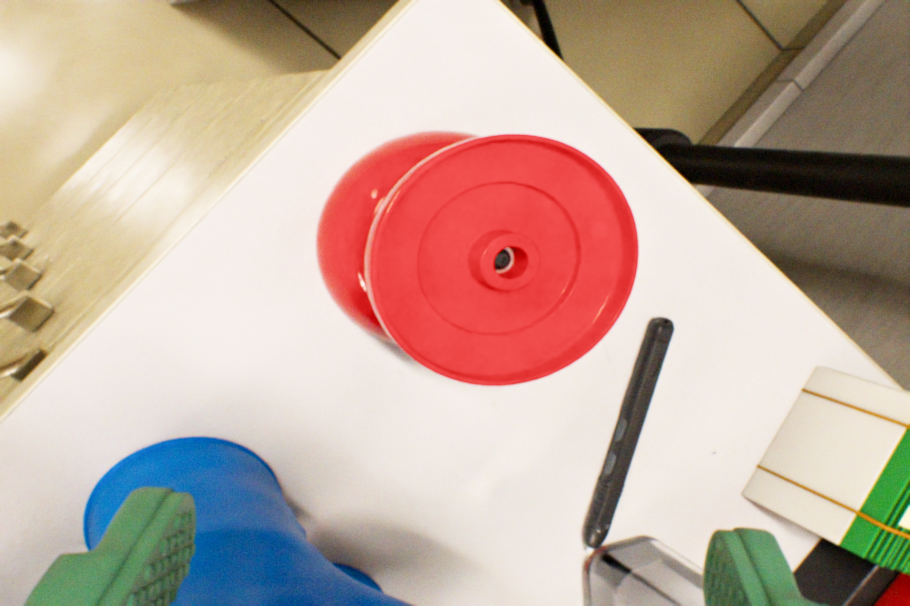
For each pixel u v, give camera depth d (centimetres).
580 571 50.5
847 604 52.6
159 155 75.4
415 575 46.8
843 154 73.3
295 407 42.8
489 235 37.9
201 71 119.0
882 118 123.2
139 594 16.7
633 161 46.7
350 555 45.3
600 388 48.6
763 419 53.0
